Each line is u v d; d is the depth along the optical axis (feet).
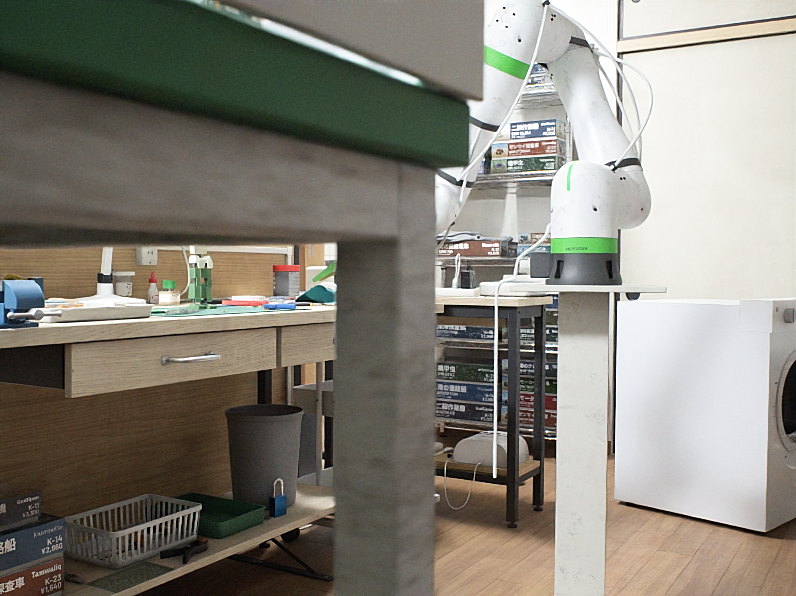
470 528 8.711
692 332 8.950
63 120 0.631
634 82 12.063
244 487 6.987
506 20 5.891
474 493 10.099
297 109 0.817
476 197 13.288
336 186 0.932
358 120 0.907
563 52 6.250
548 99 12.562
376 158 1.000
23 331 3.733
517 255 12.091
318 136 0.879
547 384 11.859
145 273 6.909
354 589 1.097
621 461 9.599
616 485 9.652
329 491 7.606
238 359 5.032
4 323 3.672
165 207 0.720
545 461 11.836
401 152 0.994
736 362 8.610
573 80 6.283
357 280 1.082
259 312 5.284
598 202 5.547
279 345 5.391
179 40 0.685
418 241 1.089
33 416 6.039
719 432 8.754
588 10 12.295
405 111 0.990
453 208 6.067
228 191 0.785
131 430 6.818
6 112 0.591
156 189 0.711
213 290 7.597
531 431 12.920
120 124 0.677
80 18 0.603
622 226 5.988
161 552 5.778
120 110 0.676
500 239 12.412
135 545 5.968
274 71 0.787
